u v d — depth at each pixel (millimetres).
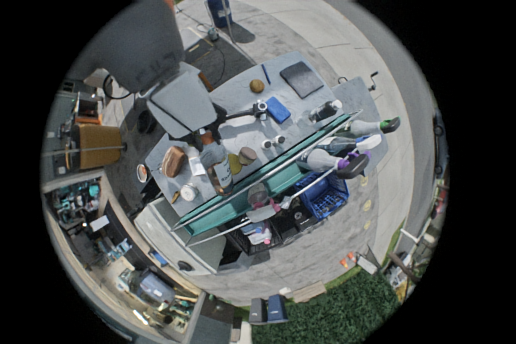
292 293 2177
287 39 919
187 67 490
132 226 2047
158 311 2285
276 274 1894
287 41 933
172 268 2259
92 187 1605
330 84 1054
